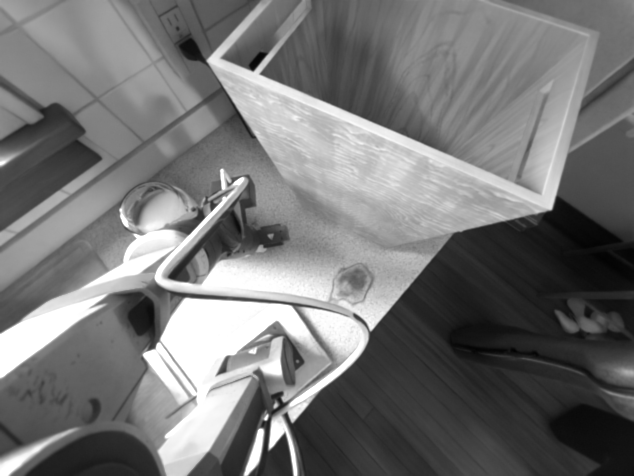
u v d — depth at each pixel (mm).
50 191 424
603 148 1051
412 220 306
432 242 502
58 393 68
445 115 349
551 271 1378
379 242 484
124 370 91
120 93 412
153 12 341
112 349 89
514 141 244
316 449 1136
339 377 1227
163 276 121
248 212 527
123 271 142
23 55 307
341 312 159
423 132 390
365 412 1180
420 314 1315
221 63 213
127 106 433
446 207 237
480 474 1100
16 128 339
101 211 521
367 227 431
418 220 297
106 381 83
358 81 371
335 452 1132
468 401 1189
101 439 59
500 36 250
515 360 913
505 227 1462
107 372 84
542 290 1347
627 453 866
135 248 174
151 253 175
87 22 329
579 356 673
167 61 423
